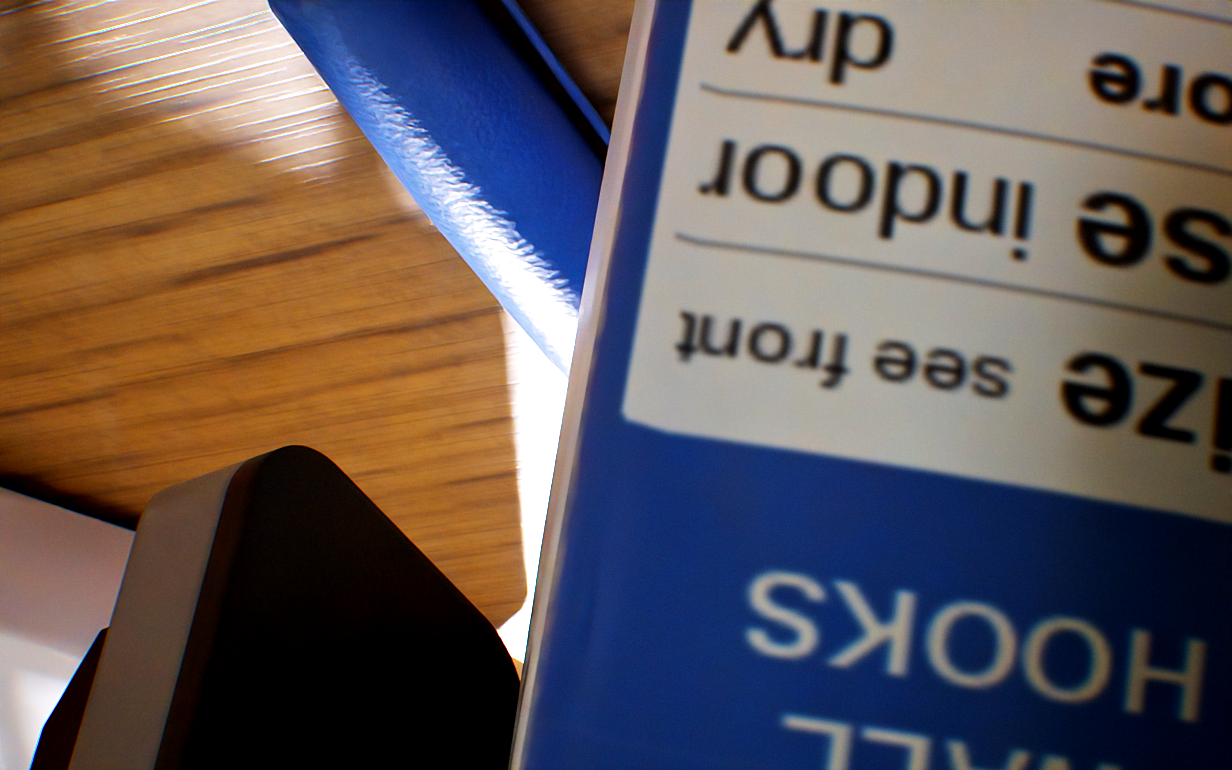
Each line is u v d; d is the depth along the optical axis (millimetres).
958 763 103
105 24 230
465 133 214
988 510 108
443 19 209
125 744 121
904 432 109
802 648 105
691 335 110
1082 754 104
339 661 129
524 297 230
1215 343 112
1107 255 113
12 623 294
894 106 116
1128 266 113
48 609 297
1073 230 113
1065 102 116
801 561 106
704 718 103
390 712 131
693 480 108
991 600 106
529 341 263
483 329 262
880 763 103
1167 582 107
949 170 114
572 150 224
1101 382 111
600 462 107
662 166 114
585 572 105
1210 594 107
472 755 136
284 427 284
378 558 134
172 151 244
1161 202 115
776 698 104
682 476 108
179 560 127
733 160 114
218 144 242
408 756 132
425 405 276
